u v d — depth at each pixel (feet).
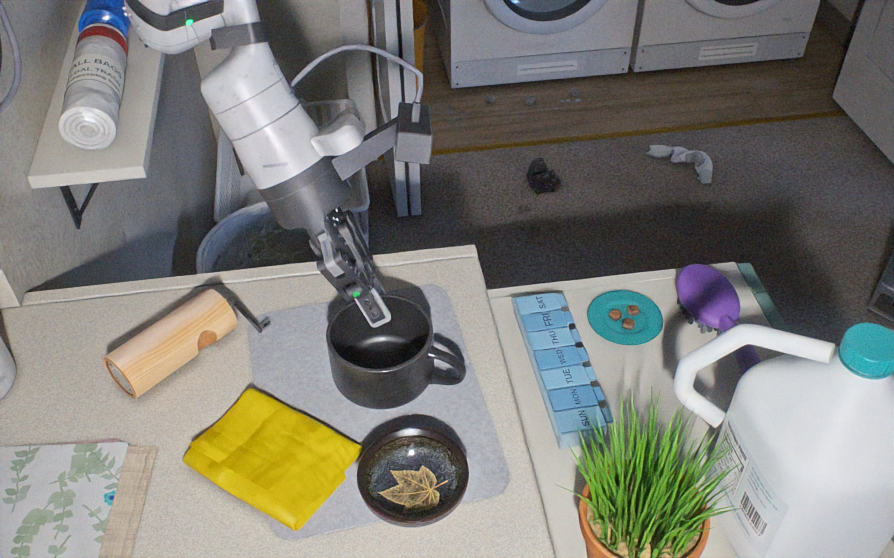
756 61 10.008
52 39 3.821
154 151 5.600
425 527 2.475
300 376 2.863
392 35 6.732
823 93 9.522
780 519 2.457
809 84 9.653
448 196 8.299
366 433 2.699
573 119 9.202
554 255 7.700
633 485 2.529
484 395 2.810
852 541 2.527
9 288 3.059
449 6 8.918
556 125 9.126
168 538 2.457
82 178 3.370
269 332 3.003
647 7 9.198
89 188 4.112
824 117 9.194
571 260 7.652
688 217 8.054
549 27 9.014
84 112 3.321
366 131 8.445
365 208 6.831
